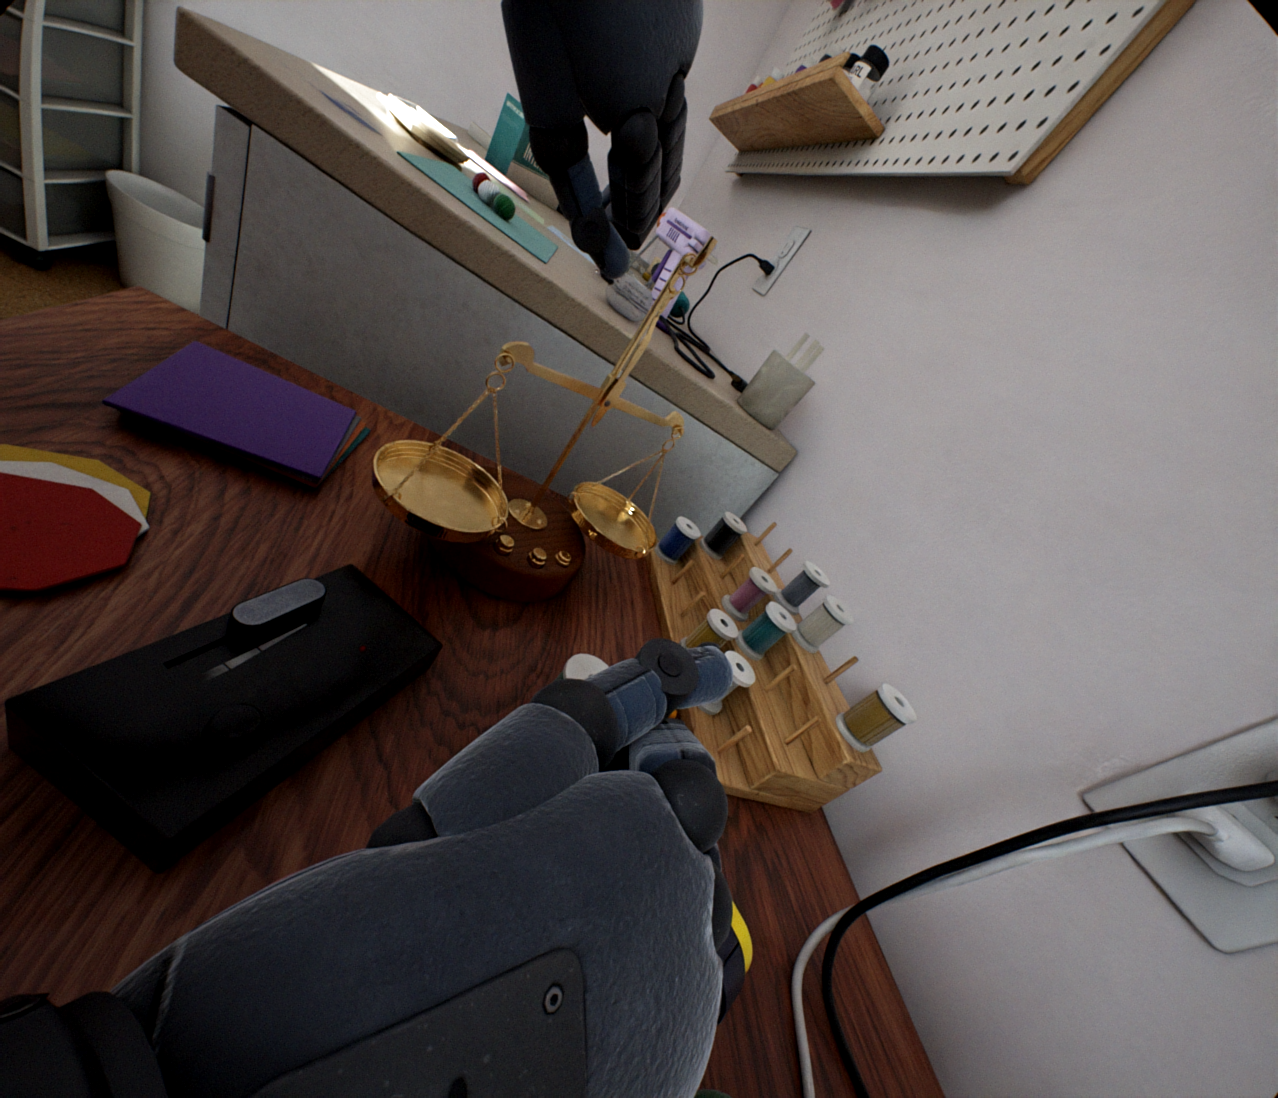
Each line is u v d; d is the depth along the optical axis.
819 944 0.295
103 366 0.292
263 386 0.338
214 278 0.422
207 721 0.173
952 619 0.381
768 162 0.986
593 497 0.433
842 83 0.629
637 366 0.506
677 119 0.191
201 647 0.191
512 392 0.508
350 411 0.376
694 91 1.474
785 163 0.910
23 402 0.250
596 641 0.375
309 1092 0.053
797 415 0.649
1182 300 0.340
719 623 0.392
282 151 0.376
